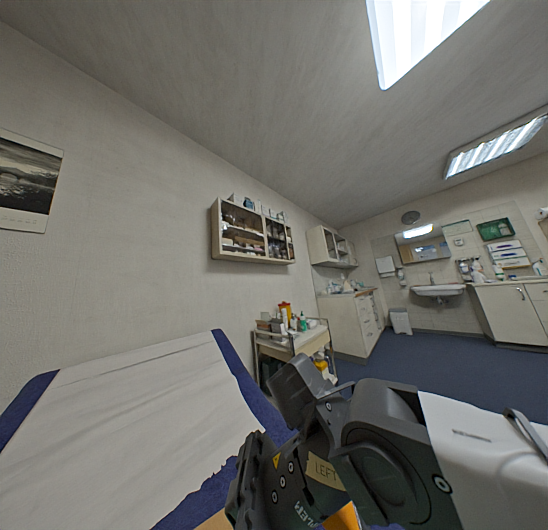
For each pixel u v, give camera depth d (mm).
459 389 1235
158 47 809
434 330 2465
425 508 87
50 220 667
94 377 501
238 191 1566
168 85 955
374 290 2822
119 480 309
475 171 2103
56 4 668
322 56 901
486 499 75
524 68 1052
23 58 715
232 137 1311
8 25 704
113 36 762
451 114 1309
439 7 726
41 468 301
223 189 1426
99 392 460
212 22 752
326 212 2842
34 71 731
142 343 792
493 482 74
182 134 1240
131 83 930
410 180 2152
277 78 974
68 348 628
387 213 3054
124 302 777
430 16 749
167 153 1114
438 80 1069
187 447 372
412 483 92
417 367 1589
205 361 640
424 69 1004
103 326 709
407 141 1526
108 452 335
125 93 971
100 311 712
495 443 83
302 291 2025
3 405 512
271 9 733
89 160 801
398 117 1288
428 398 121
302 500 132
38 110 713
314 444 147
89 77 880
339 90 1067
